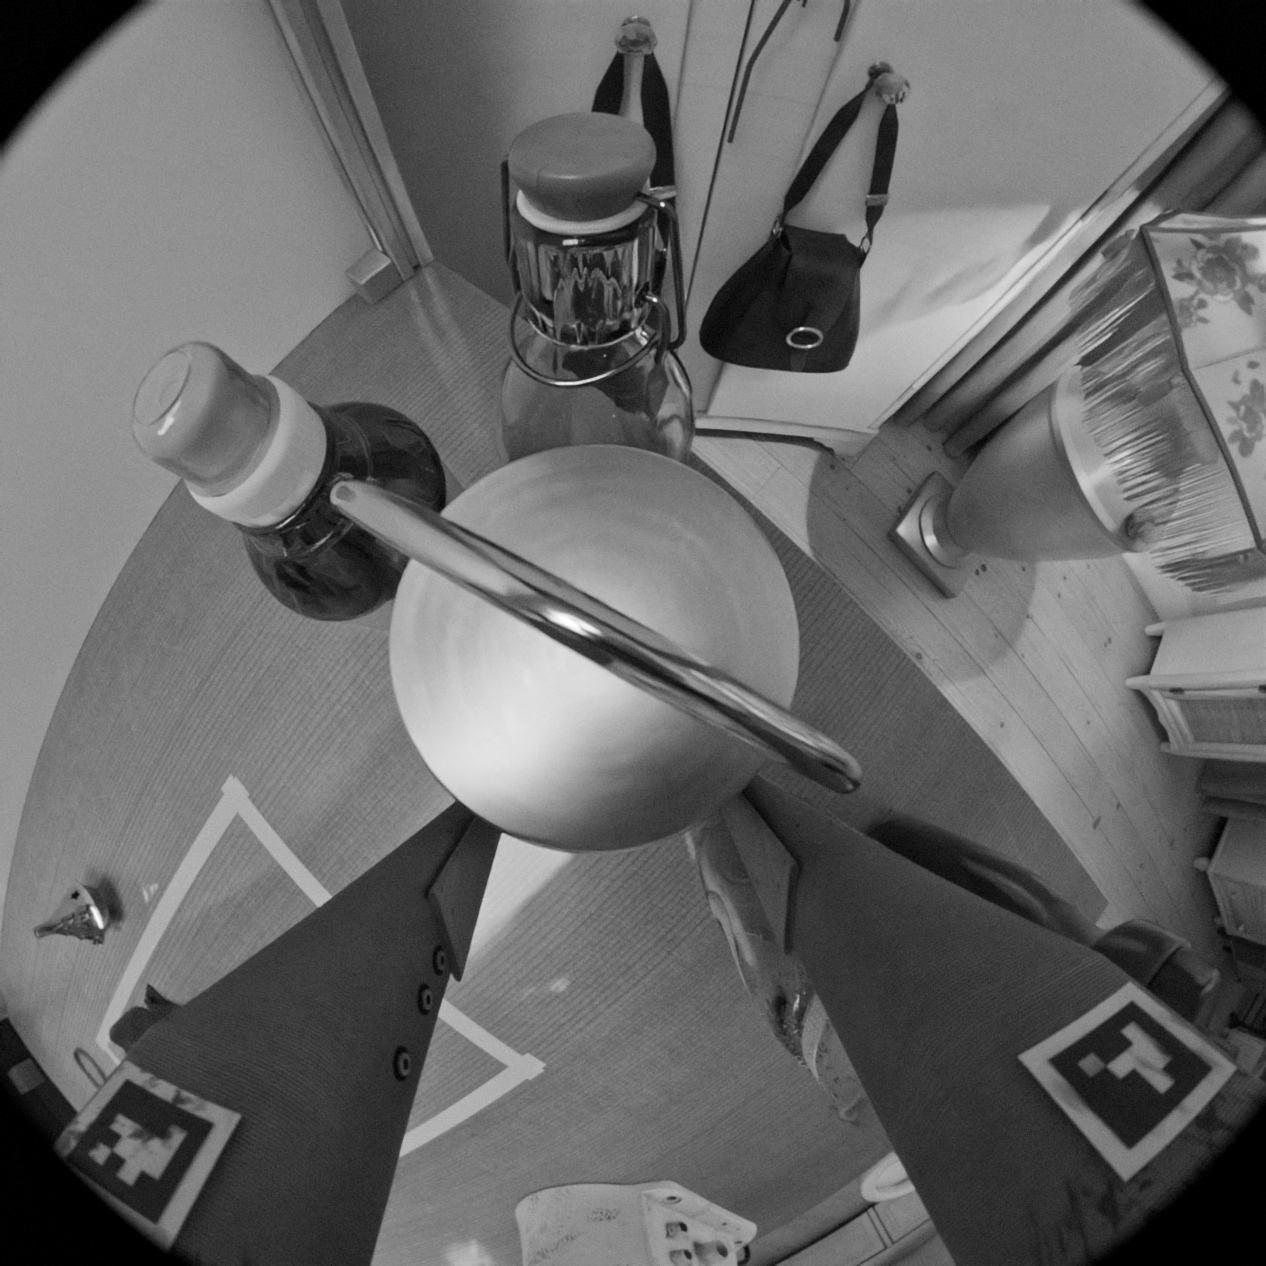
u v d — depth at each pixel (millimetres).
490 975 253
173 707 257
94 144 63
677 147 373
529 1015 251
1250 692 654
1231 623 778
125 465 218
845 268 443
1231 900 881
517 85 279
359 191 208
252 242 195
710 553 67
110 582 257
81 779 240
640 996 257
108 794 242
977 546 886
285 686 265
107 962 218
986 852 189
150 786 248
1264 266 142
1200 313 231
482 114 307
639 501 67
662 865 268
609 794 63
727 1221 220
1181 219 245
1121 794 1076
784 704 65
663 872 267
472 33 214
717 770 64
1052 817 1054
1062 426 537
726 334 567
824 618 289
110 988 213
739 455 1104
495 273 548
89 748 244
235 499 73
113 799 242
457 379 293
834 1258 687
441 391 292
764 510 1092
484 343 297
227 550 272
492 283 567
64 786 236
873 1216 786
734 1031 256
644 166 63
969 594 1104
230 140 128
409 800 263
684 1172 236
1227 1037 942
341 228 241
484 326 299
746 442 1109
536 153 60
